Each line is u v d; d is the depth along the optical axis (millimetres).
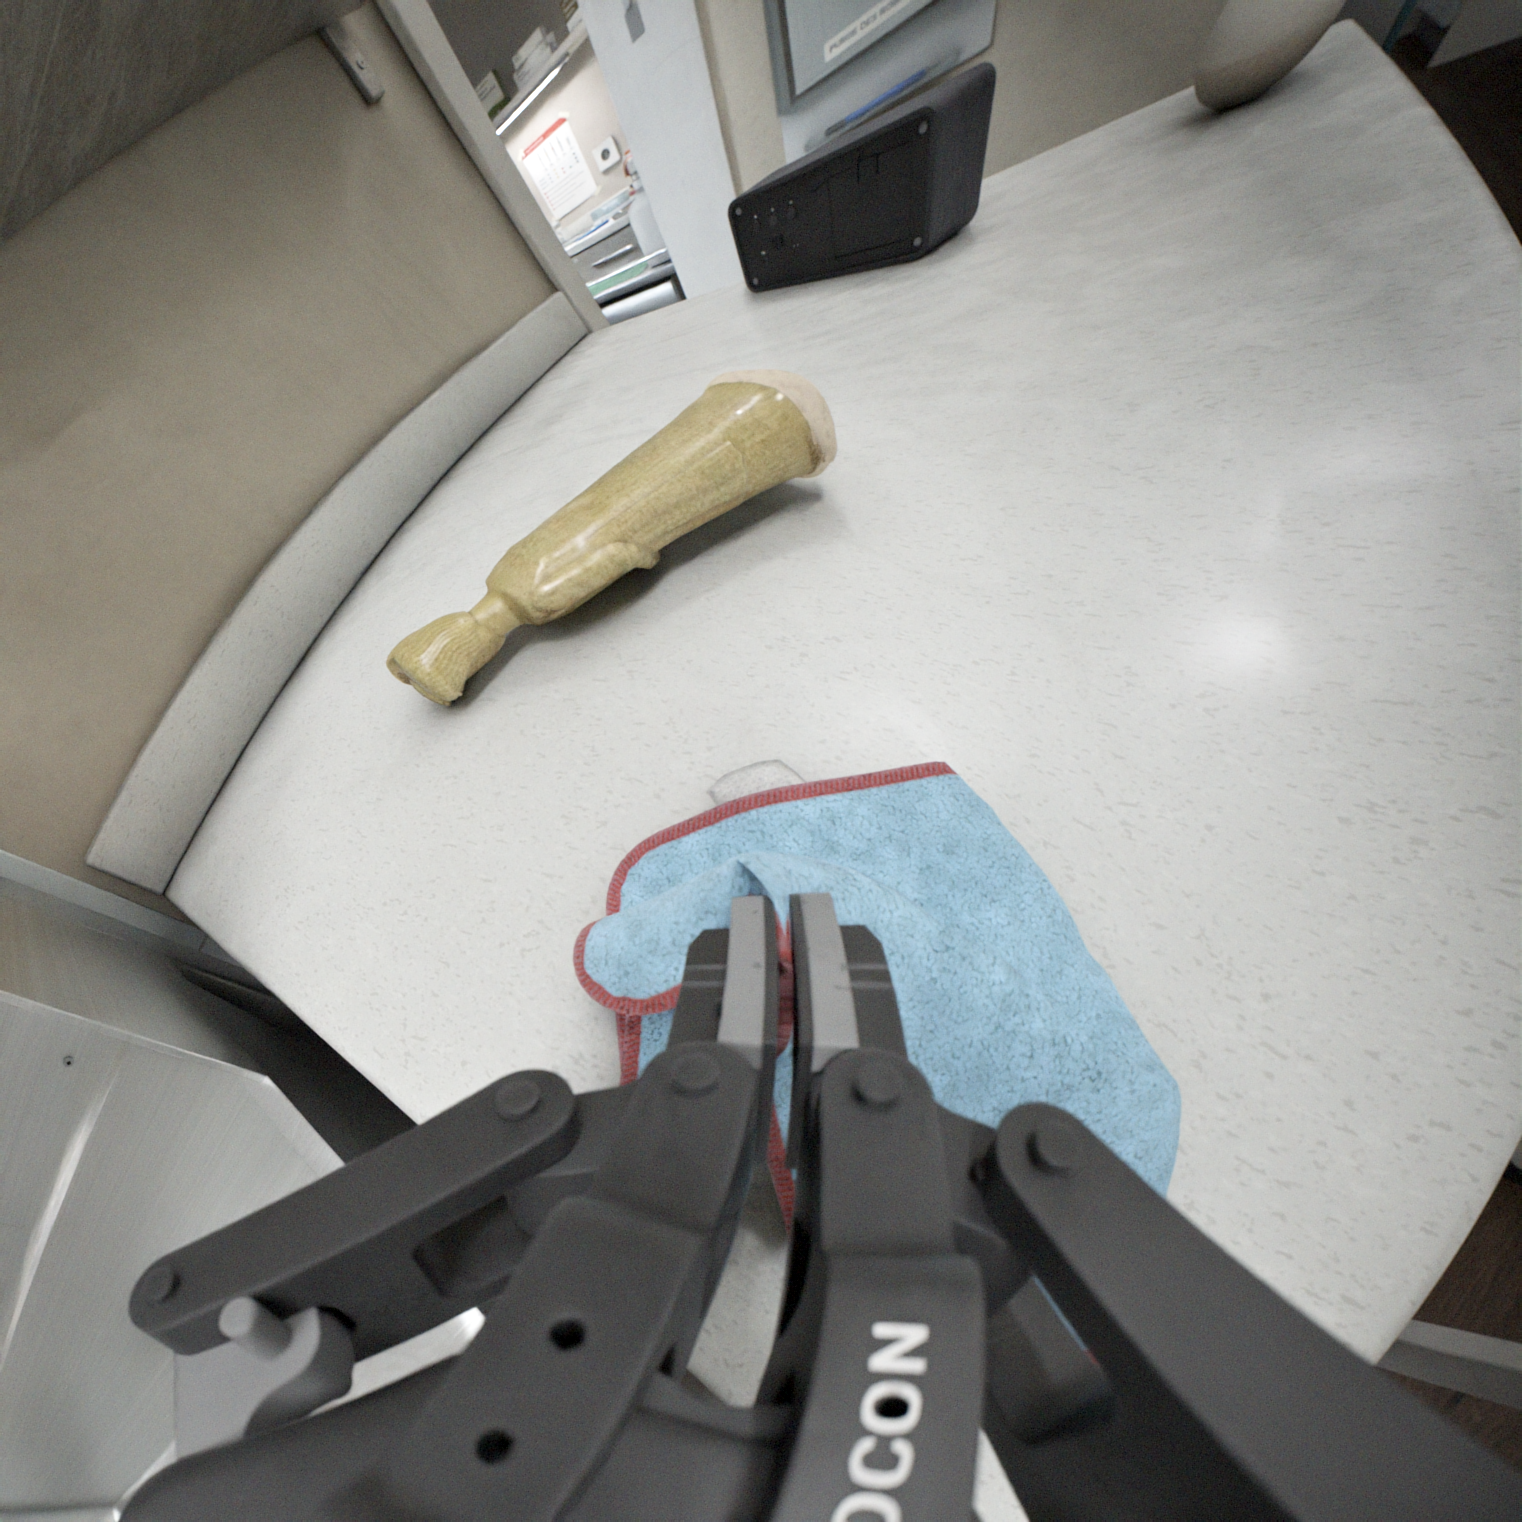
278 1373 50
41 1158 345
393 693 223
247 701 303
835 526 67
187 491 212
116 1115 347
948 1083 52
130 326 108
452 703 192
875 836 71
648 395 121
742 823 94
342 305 131
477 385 198
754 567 96
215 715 299
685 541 116
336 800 232
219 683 288
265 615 274
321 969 210
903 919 54
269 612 274
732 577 103
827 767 86
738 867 64
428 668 168
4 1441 483
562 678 154
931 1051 54
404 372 188
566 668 153
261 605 269
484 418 223
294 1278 53
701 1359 85
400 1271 55
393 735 215
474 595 198
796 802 83
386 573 264
